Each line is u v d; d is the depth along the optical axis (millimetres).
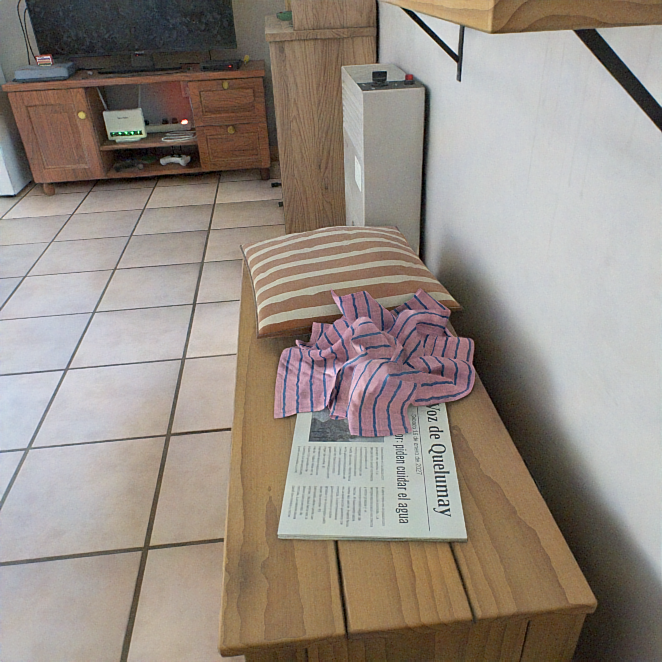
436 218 1337
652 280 561
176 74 2824
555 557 605
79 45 2917
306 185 2042
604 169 627
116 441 1457
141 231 2625
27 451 1442
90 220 2769
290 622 557
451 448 735
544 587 577
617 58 400
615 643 693
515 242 888
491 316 1025
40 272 2306
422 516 647
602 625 721
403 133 1320
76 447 1444
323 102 1906
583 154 668
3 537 1221
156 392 1619
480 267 1060
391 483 690
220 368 1704
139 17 2880
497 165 934
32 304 2083
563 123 708
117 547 1188
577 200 690
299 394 836
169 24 2908
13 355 1807
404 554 615
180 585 1109
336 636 547
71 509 1278
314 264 1038
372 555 616
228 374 1677
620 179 599
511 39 837
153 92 3232
